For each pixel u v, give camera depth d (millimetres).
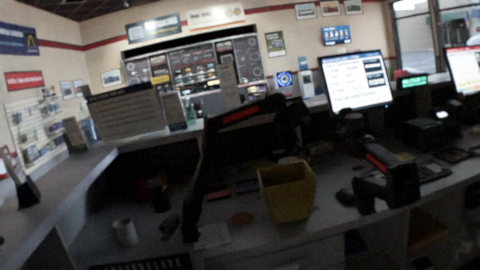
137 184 1488
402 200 691
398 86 1543
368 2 8422
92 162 1269
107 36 7773
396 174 694
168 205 1308
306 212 1020
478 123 1549
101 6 6701
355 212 1001
